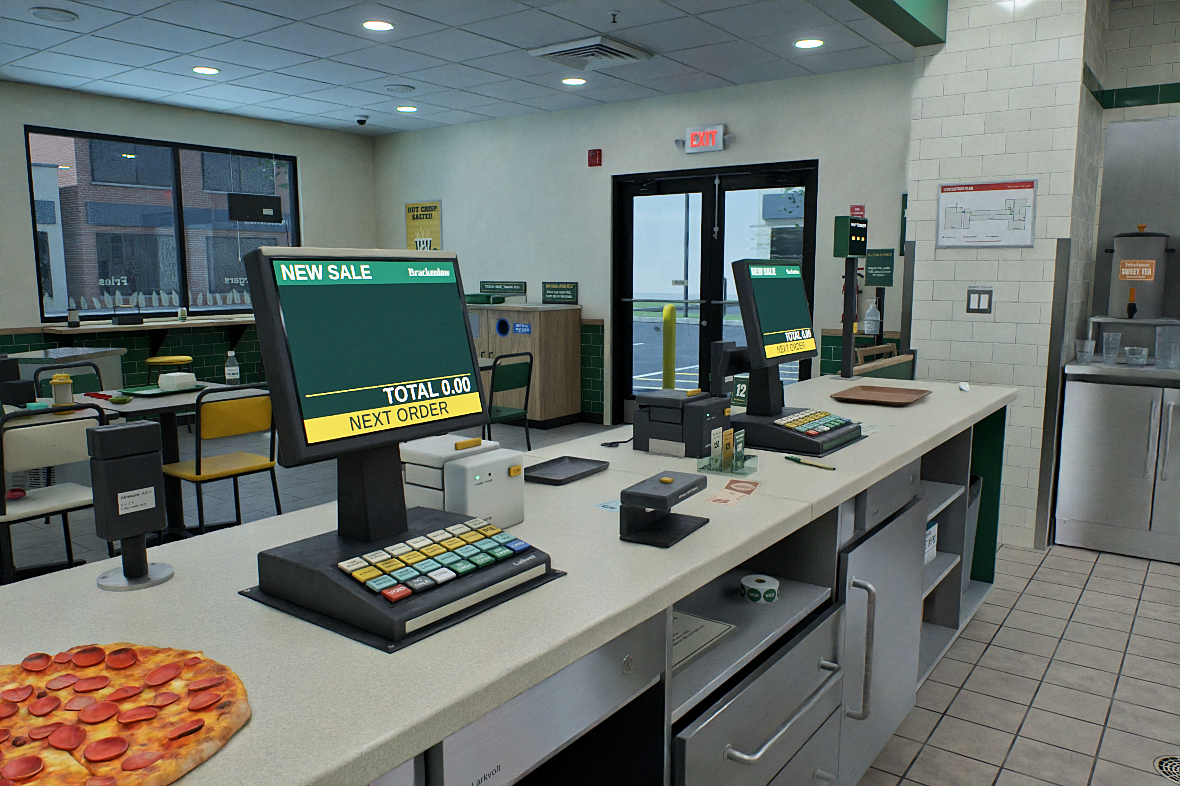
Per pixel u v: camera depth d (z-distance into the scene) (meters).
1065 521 4.201
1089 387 4.014
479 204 8.175
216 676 0.900
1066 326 4.098
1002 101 4.042
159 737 0.788
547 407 7.330
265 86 6.498
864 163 5.987
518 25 4.900
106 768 0.738
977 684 2.815
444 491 1.416
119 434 1.170
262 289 1.043
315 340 1.084
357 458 1.186
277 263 1.058
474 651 0.996
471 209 8.243
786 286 2.246
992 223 4.128
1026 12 3.938
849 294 3.453
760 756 1.430
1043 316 4.047
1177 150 4.347
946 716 2.613
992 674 2.885
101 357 5.335
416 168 8.623
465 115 7.747
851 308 3.455
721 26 4.918
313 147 8.393
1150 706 2.664
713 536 1.428
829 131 6.106
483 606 1.120
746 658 1.564
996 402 2.931
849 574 1.875
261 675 0.935
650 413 2.077
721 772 1.437
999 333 4.170
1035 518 4.171
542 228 7.755
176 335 7.445
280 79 6.263
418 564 1.121
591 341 7.567
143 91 6.651
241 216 7.807
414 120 7.999
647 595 1.178
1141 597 3.560
